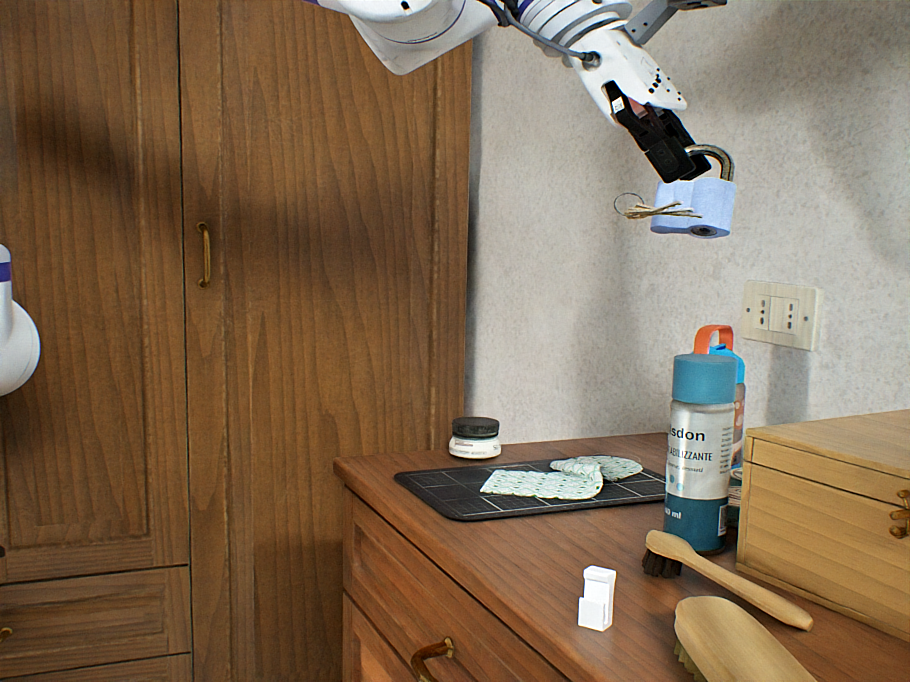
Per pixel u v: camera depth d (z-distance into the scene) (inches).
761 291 45.20
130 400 66.93
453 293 73.76
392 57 39.20
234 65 65.80
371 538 43.51
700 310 49.94
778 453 30.45
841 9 40.56
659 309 53.16
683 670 25.16
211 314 67.70
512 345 69.46
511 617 29.25
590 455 46.93
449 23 36.63
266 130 67.05
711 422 32.69
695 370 32.56
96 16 62.22
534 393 66.76
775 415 45.26
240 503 70.82
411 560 38.06
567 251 61.85
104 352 65.67
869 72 39.39
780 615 27.76
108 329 65.53
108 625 68.71
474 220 74.32
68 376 65.12
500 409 71.70
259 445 70.44
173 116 64.76
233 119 66.36
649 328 54.09
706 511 33.20
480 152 72.82
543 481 41.51
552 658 27.01
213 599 71.03
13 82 61.18
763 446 30.95
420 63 40.22
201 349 67.85
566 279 62.13
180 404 67.95
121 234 64.96
